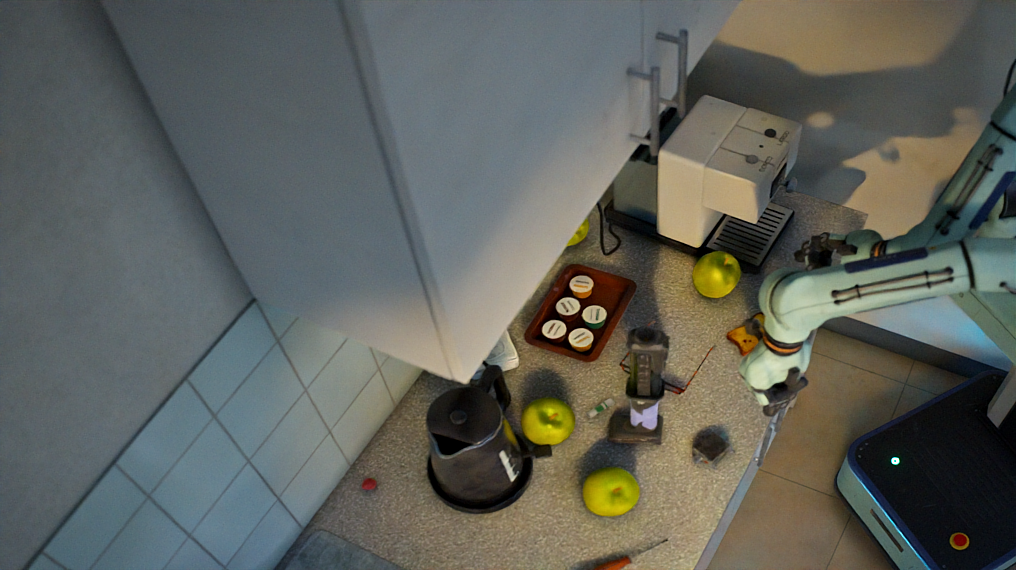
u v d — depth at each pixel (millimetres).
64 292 998
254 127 939
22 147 877
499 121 1001
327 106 847
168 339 1184
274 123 915
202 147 1029
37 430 1028
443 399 1573
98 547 1184
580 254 2022
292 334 1422
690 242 1955
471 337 1150
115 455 1167
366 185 924
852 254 1556
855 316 2794
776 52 2180
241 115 933
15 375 972
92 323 1053
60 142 918
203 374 1264
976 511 2219
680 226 1932
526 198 1139
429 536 1651
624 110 1320
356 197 951
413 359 1204
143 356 1152
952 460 2314
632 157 1869
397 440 1779
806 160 2405
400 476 1731
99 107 947
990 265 1247
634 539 1615
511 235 1141
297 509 1629
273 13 775
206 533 1403
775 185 1809
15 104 850
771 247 1944
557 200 1227
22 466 1023
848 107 2202
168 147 1061
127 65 958
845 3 1977
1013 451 2300
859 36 2027
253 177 1025
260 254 1179
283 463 1533
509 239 1140
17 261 923
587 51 1132
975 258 1249
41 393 1016
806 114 2285
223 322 1273
